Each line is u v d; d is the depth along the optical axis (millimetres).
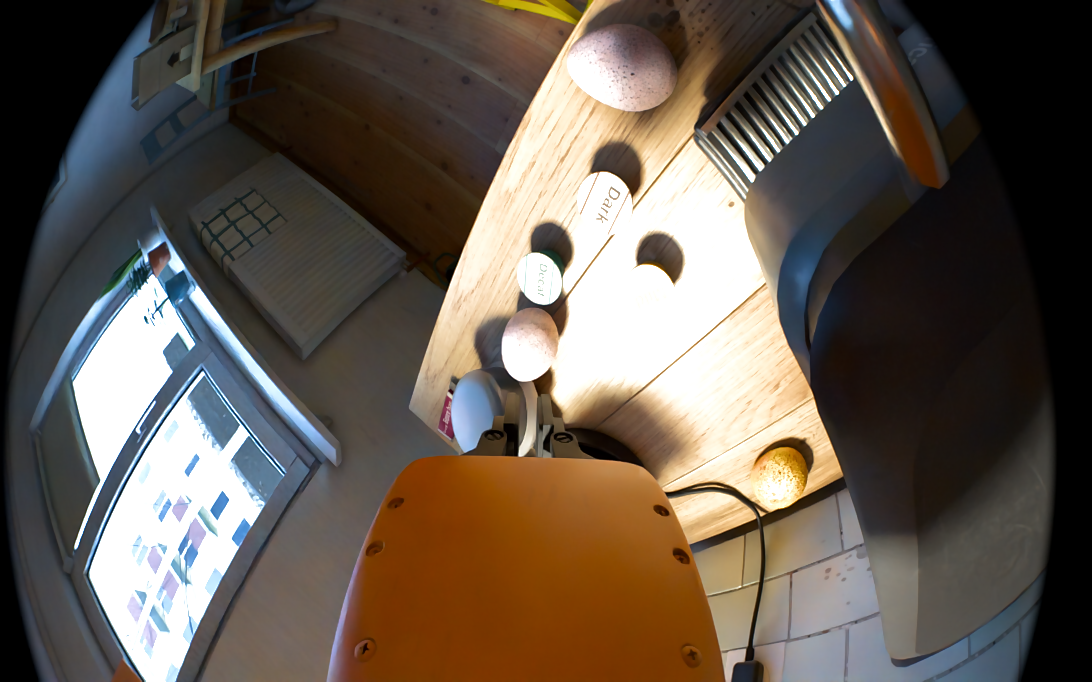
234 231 880
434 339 450
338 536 927
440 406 545
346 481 995
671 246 249
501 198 284
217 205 850
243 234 899
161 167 694
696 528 460
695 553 485
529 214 285
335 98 965
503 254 325
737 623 344
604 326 331
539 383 421
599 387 384
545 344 320
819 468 295
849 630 200
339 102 978
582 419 428
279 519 916
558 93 200
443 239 1338
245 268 885
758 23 91
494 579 71
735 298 248
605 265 288
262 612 721
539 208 277
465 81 837
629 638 60
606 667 54
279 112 1041
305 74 871
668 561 79
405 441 1147
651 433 391
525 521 88
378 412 1128
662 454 403
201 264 848
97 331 478
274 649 704
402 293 1342
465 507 93
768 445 318
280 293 953
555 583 71
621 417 397
